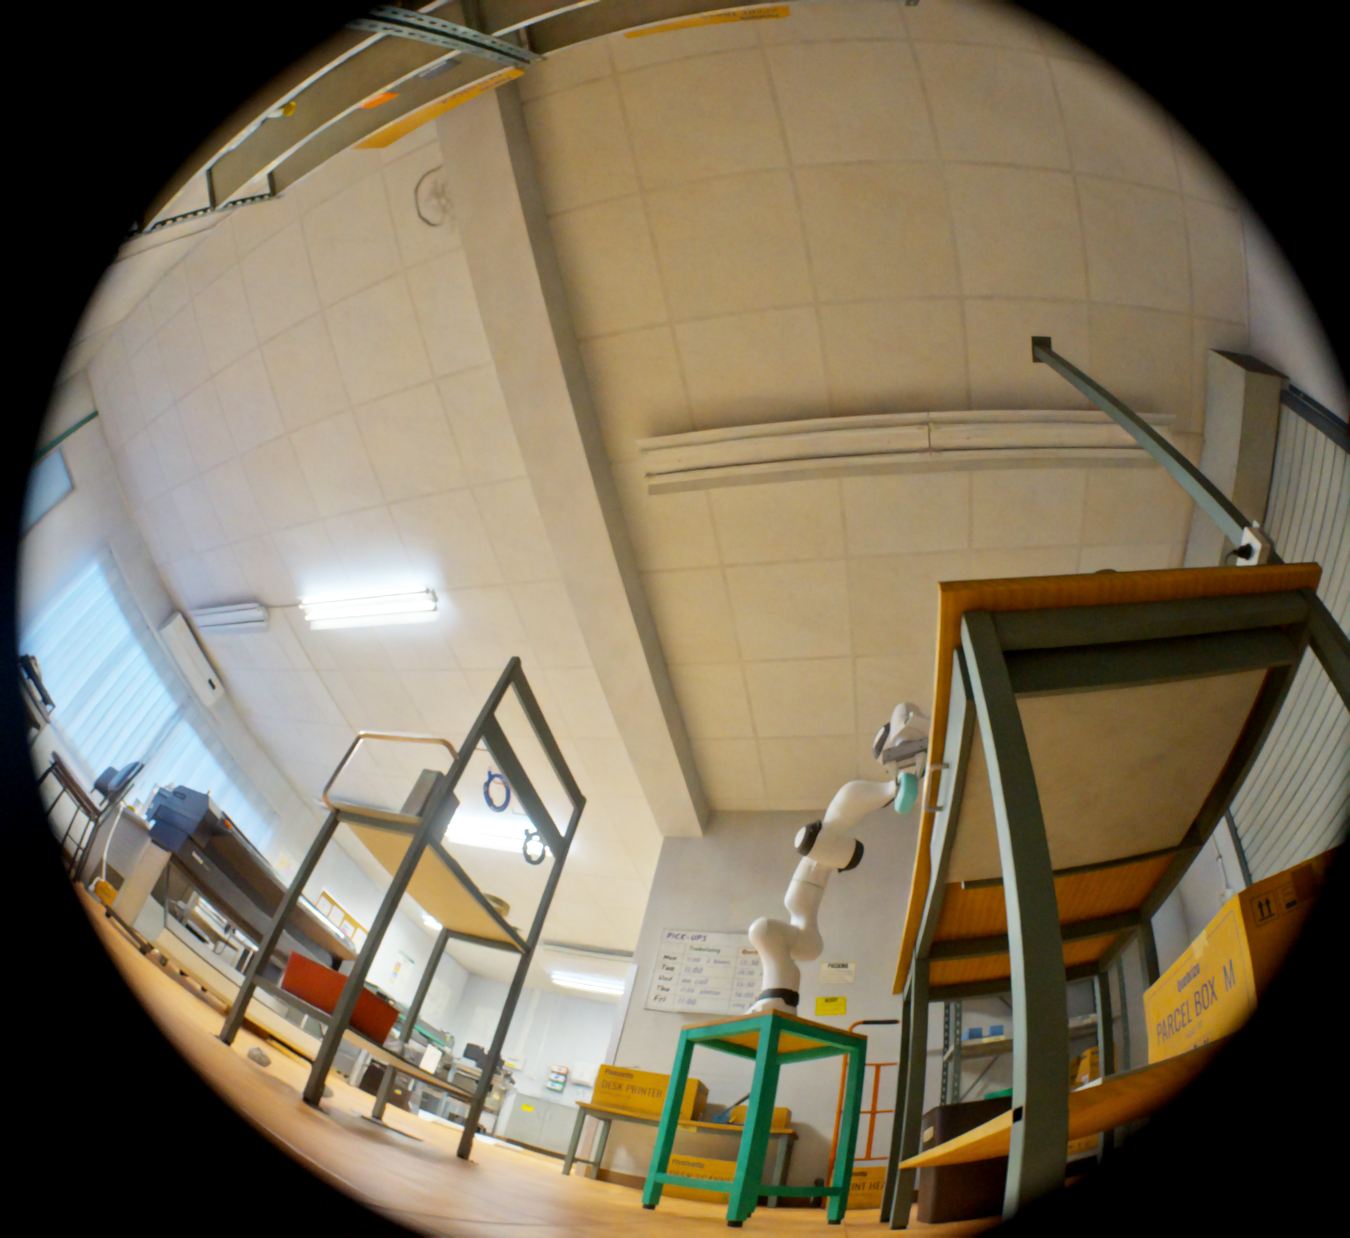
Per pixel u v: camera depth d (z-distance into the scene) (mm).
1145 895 1167
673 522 3009
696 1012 2972
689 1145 2295
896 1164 1071
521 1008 7643
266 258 2358
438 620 3498
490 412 2805
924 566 2912
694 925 3527
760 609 3219
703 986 3152
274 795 5358
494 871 5543
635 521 3039
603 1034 7196
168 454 3255
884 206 1993
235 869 2143
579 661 3642
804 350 2424
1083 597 745
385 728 4466
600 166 2053
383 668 4039
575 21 1091
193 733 4326
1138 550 2606
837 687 3438
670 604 3294
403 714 4302
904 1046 1400
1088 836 886
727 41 1634
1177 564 2588
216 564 3808
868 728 3584
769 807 4157
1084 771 796
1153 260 1784
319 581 3669
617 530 2933
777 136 1888
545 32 1117
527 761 4316
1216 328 1845
